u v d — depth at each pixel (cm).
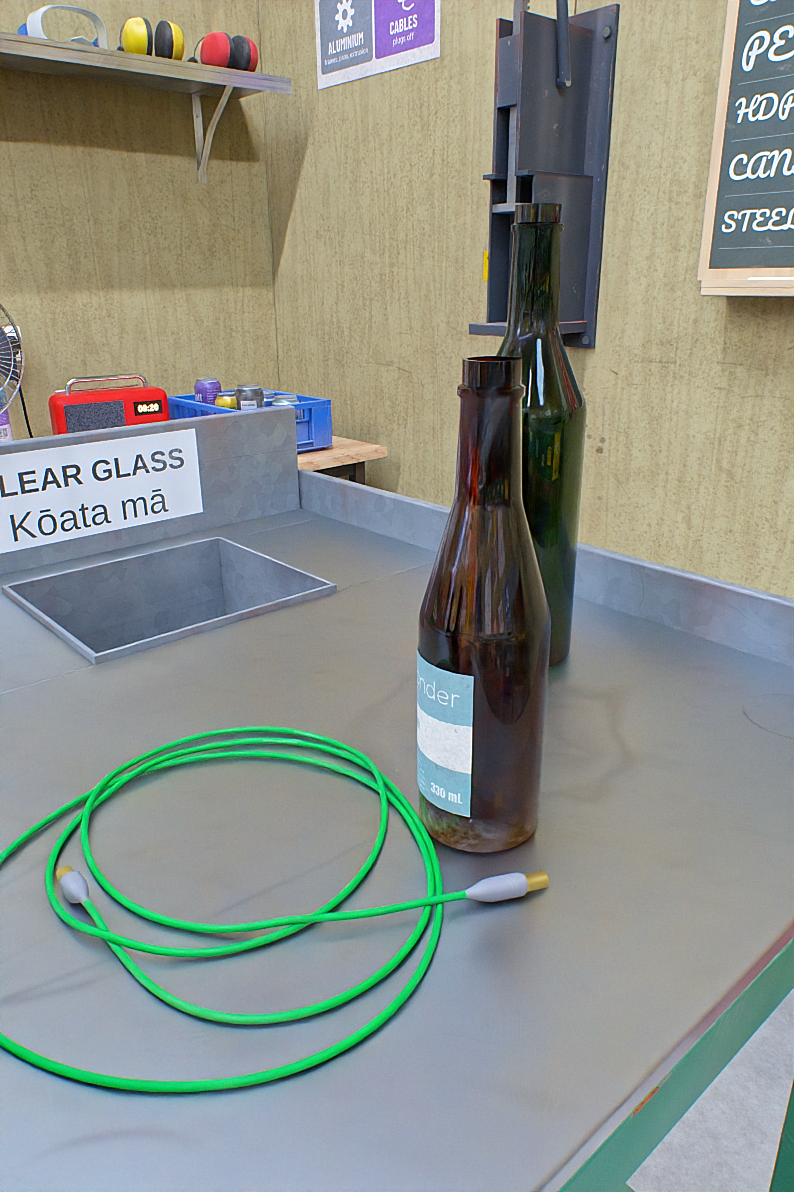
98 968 33.7
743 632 60.7
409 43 177.9
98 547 84.5
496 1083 28.7
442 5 169.3
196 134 209.4
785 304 133.9
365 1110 27.9
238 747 49.4
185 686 56.8
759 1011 35.8
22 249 190.7
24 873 39.2
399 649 62.0
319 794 44.8
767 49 125.5
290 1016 31.0
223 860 39.9
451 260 184.1
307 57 202.5
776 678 56.9
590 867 39.1
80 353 205.2
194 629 65.1
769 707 53.1
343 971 33.4
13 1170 26.1
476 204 175.2
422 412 202.7
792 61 123.4
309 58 202.1
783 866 39.0
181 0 199.2
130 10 192.4
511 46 137.6
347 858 39.9
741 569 150.7
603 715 52.4
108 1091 28.6
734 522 149.5
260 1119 27.6
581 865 39.2
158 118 202.8
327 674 58.3
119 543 85.8
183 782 46.0
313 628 65.9
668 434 155.0
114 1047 30.3
